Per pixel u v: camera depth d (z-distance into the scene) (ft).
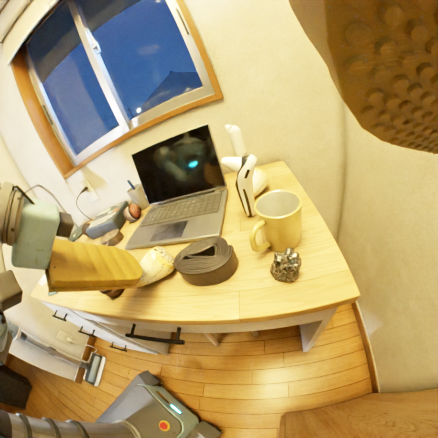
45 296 1.473
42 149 2.000
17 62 0.882
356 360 1.590
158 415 1.302
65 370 2.122
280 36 1.099
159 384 2.185
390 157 1.037
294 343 2.237
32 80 1.347
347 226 2.312
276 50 1.219
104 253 0.860
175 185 1.899
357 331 1.917
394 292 1.189
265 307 0.801
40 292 1.582
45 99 1.667
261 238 1.173
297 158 2.015
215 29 1.118
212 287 1.002
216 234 1.294
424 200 0.736
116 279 0.754
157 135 1.958
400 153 0.890
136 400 1.492
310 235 1.040
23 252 0.401
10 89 1.124
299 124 1.737
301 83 1.422
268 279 0.919
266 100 1.613
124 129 2.154
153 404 1.437
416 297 0.832
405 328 0.903
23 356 1.418
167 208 1.891
